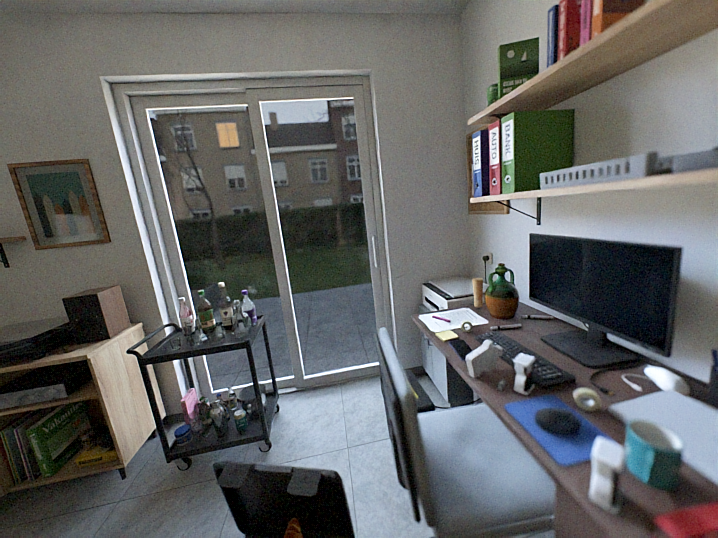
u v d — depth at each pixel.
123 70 1.540
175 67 1.579
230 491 1.051
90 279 1.687
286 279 1.980
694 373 0.850
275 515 1.083
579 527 0.568
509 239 1.617
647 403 0.730
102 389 1.393
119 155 1.604
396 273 2.017
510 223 1.591
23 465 1.428
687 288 0.840
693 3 0.596
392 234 1.962
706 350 0.815
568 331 1.155
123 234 1.677
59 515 1.356
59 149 1.552
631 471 0.575
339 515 1.012
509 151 1.113
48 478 1.427
